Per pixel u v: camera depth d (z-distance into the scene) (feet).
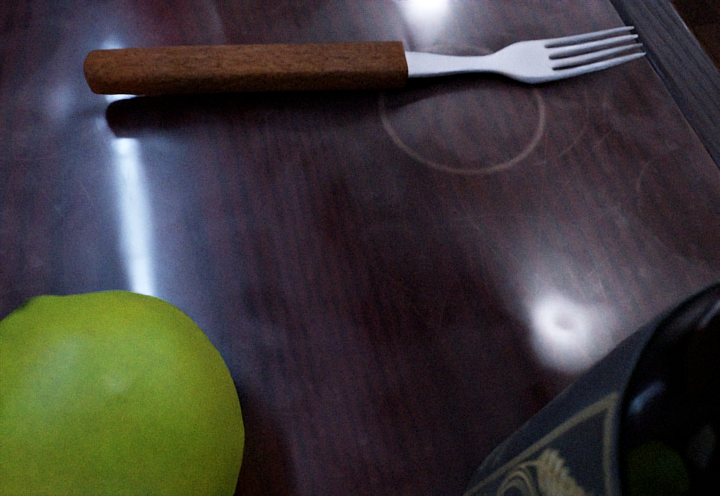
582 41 0.868
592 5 0.932
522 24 0.906
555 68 0.851
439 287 0.700
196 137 0.782
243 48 0.787
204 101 0.809
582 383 0.319
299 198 0.747
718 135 0.823
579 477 0.266
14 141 0.765
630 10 0.929
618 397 0.251
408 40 0.879
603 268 0.722
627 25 0.921
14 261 0.690
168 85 0.764
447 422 0.630
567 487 0.278
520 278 0.710
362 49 0.808
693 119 0.837
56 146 0.765
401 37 0.881
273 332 0.666
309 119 0.804
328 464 0.605
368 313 0.681
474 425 0.630
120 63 0.753
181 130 0.786
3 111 0.786
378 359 0.657
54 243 0.703
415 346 0.666
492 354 0.666
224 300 0.680
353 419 0.627
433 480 0.603
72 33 0.854
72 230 0.712
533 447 0.353
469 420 0.632
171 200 0.737
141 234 0.713
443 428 0.627
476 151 0.793
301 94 0.823
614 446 0.241
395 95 0.830
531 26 0.905
